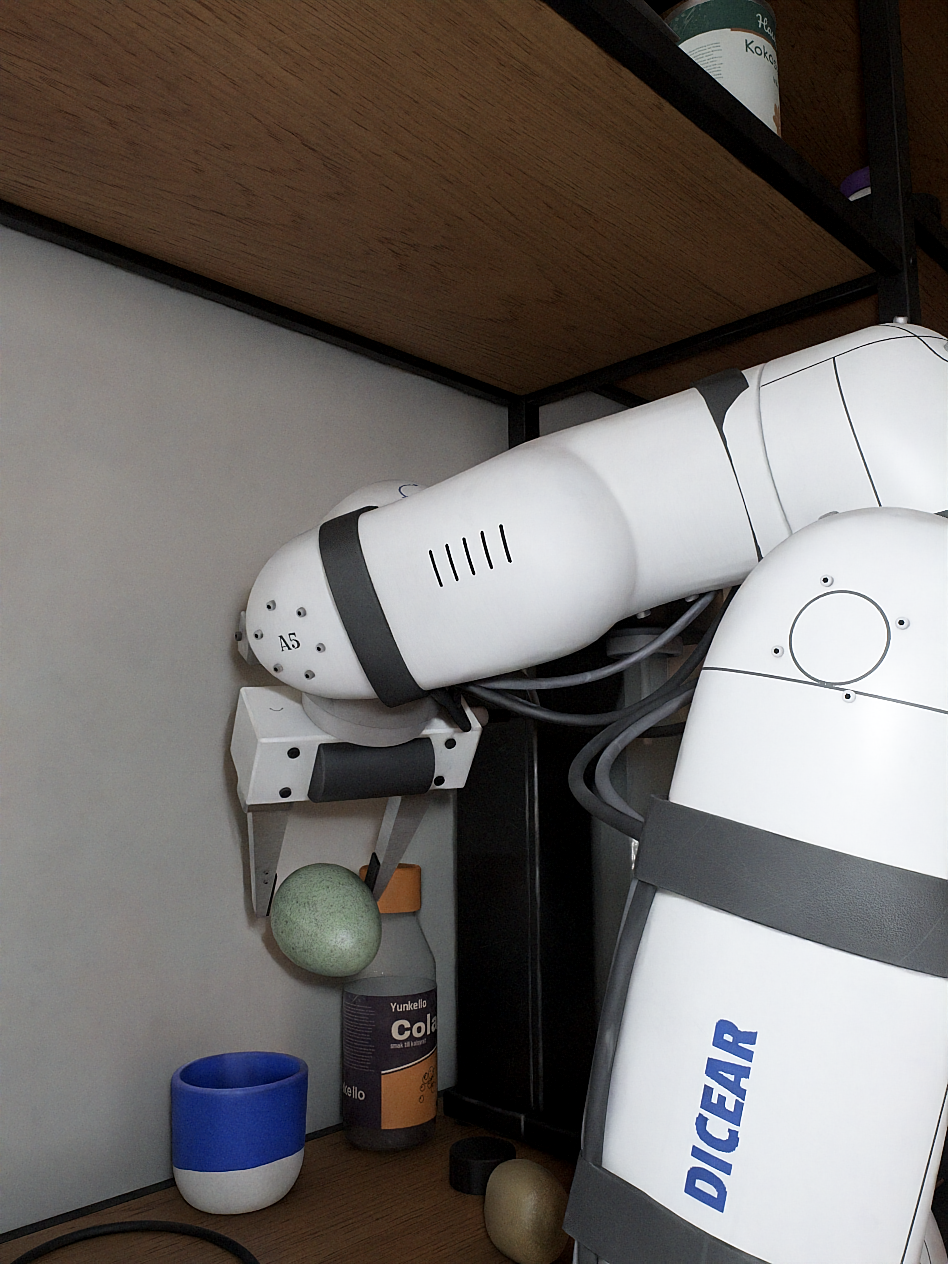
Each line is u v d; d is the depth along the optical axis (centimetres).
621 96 51.7
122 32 46.9
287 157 56.6
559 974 70.4
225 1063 64.7
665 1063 24.4
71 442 65.6
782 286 72.6
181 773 68.9
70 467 65.4
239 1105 57.6
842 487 33.4
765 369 36.0
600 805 29.2
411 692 39.5
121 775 65.8
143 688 67.5
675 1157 23.8
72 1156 61.2
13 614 61.9
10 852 60.4
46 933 61.4
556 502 35.5
